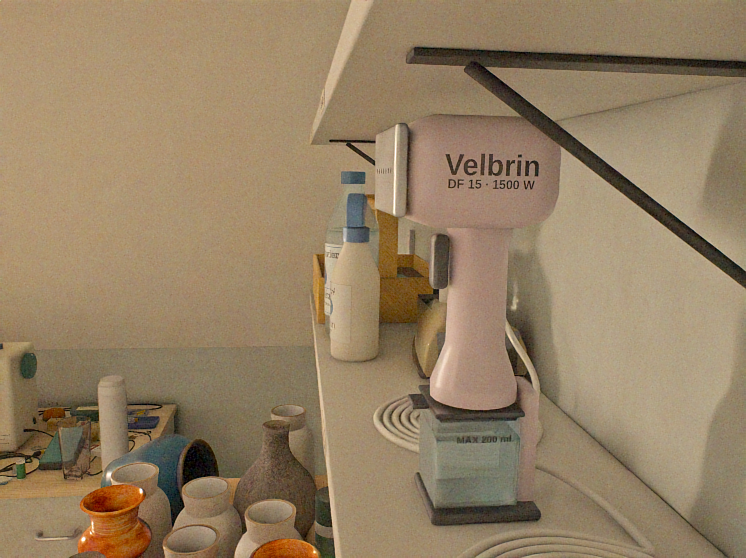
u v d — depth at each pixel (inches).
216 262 80.53
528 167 14.95
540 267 28.35
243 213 77.03
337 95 19.38
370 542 16.29
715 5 8.80
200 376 88.56
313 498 43.79
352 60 13.48
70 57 65.04
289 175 74.85
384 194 16.58
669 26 10.04
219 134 71.19
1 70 65.06
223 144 71.89
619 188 13.30
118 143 70.59
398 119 27.07
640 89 16.96
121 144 70.69
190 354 87.90
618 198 21.46
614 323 21.74
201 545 34.03
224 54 66.41
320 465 92.79
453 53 12.06
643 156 19.91
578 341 24.53
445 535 16.67
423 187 14.86
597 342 22.97
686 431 17.73
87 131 69.49
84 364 86.37
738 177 15.62
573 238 24.96
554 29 10.37
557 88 17.05
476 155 14.77
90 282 80.29
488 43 11.54
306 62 67.73
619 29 10.29
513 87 17.02
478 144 14.77
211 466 48.64
